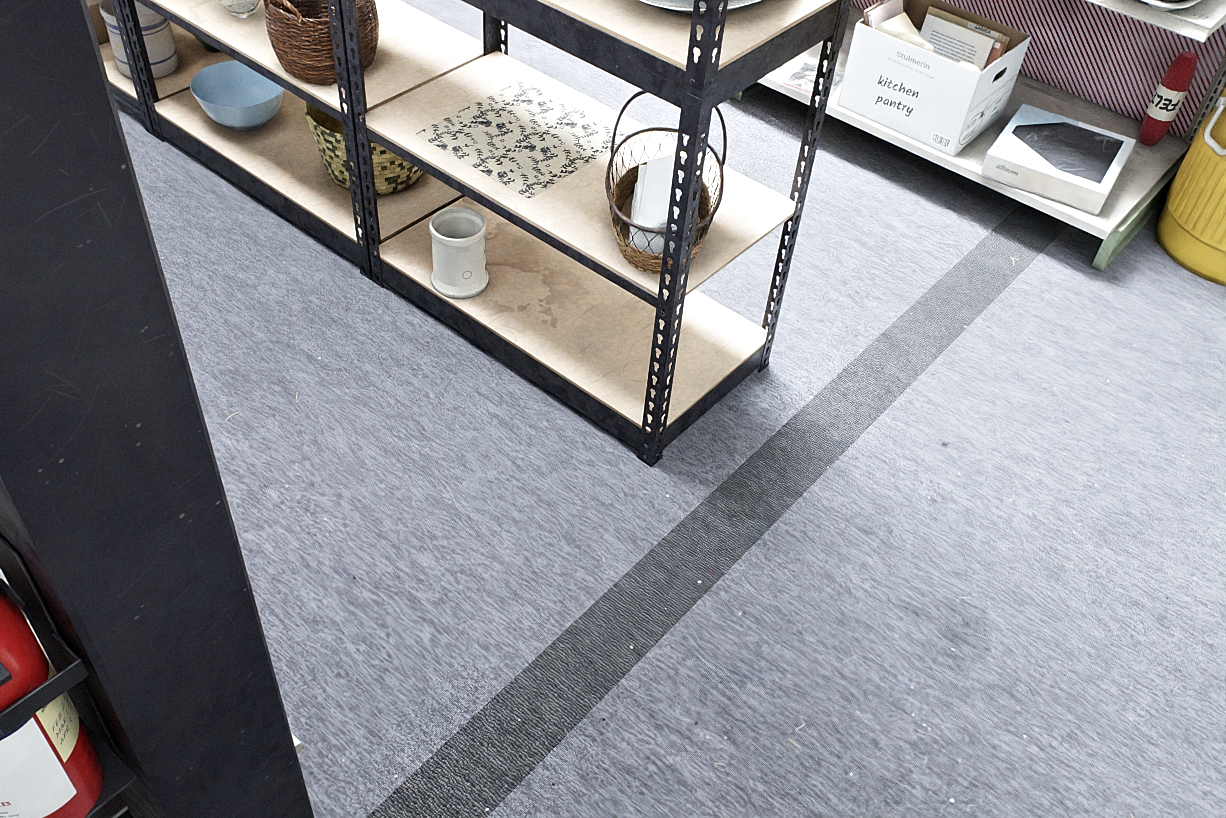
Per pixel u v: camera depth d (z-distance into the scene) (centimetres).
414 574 223.8
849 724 207.0
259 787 125.3
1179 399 275.0
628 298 272.6
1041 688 215.2
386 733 199.6
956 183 335.4
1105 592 232.2
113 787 109.8
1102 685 216.6
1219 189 294.2
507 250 282.6
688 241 206.2
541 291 272.2
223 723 113.1
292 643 211.1
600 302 270.8
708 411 261.4
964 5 350.7
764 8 198.1
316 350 267.0
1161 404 273.3
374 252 278.5
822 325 285.7
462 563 226.4
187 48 340.7
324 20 248.9
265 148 306.7
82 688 102.8
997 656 219.5
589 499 240.4
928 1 327.7
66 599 87.8
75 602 88.2
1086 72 337.1
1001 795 199.3
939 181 335.6
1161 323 295.2
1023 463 256.4
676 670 212.4
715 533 236.2
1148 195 311.5
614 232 229.3
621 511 238.6
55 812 103.2
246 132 311.5
